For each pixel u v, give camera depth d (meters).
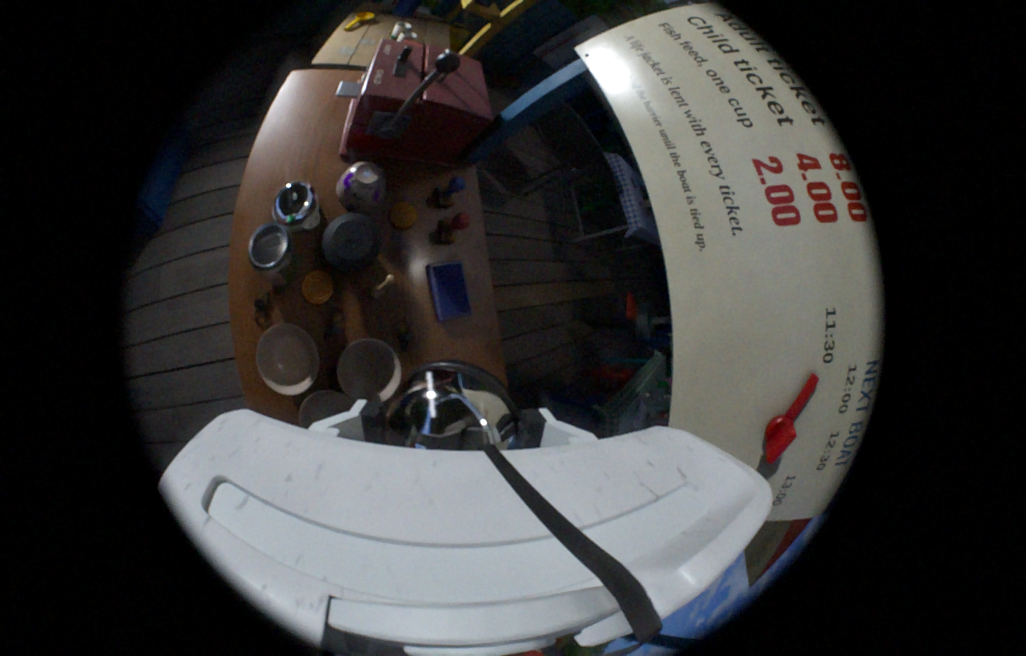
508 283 1.686
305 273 0.288
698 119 0.130
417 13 0.381
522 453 0.072
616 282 2.879
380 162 0.363
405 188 0.399
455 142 0.390
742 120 0.089
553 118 1.142
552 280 2.002
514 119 0.348
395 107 0.251
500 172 1.702
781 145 0.063
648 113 0.172
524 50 1.370
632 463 0.063
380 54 0.195
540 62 1.558
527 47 1.322
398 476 0.052
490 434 0.108
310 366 0.273
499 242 1.654
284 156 0.234
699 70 0.091
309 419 0.259
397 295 0.391
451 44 1.020
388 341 0.377
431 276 0.423
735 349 0.160
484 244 0.515
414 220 0.406
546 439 0.109
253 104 0.424
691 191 0.170
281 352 0.251
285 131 0.220
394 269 0.388
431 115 0.294
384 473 0.052
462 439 0.102
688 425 0.202
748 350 0.148
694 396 0.198
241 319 0.212
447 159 0.448
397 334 0.388
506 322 1.653
